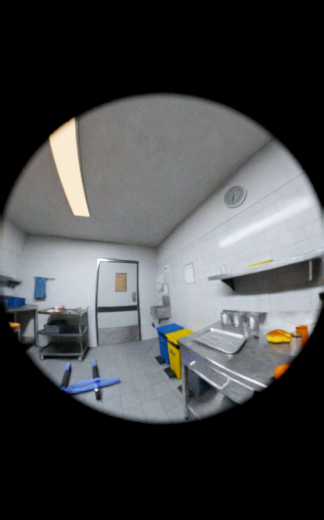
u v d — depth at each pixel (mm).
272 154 453
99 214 1446
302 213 373
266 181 574
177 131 534
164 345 1274
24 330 924
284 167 406
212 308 1084
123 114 376
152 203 1377
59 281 1615
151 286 2557
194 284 1425
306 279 357
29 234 1441
